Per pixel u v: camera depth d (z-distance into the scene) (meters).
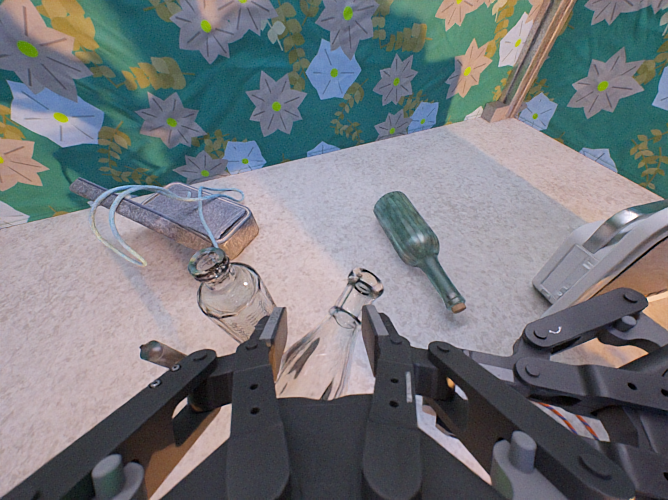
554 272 0.290
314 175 0.510
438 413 0.096
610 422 0.101
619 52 0.437
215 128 0.442
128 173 0.445
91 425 0.253
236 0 0.335
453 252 0.378
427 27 0.445
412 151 0.556
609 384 0.094
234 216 0.376
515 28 0.506
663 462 0.079
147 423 0.067
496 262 0.364
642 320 0.116
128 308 0.334
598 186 0.464
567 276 0.276
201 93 0.397
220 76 0.390
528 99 0.599
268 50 0.387
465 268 0.359
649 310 0.313
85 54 0.322
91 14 0.300
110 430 0.064
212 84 0.394
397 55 0.462
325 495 0.051
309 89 0.451
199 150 0.460
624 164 0.474
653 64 0.406
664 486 0.076
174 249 0.396
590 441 0.089
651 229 0.183
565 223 0.408
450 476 0.054
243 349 0.099
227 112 0.431
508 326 0.305
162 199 0.406
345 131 0.540
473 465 0.226
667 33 0.385
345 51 0.427
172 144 0.436
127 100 0.371
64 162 0.399
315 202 0.458
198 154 0.465
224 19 0.344
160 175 0.468
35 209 0.434
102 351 0.299
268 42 0.380
